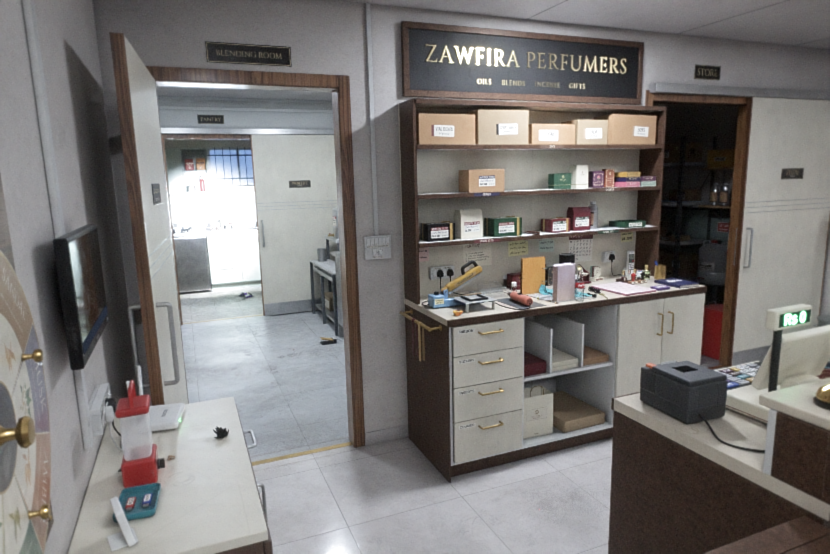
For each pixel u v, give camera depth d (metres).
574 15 3.360
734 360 4.544
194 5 2.715
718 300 5.841
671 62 3.896
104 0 2.571
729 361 4.544
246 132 6.348
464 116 3.129
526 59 3.436
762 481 1.301
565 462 3.175
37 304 1.146
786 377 1.609
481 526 2.614
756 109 4.203
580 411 3.422
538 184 3.607
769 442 1.276
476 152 3.400
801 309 1.512
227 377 4.693
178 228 8.115
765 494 1.296
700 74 4.010
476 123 3.192
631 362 3.348
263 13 2.839
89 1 2.446
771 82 4.301
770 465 1.278
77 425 1.403
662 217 6.424
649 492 1.638
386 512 2.741
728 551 1.107
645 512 1.660
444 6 3.121
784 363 1.562
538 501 2.803
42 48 1.424
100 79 2.566
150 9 2.647
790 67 4.355
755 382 1.589
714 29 3.775
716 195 5.575
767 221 4.441
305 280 6.882
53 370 1.221
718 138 5.671
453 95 3.275
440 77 3.239
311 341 5.683
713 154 5.459
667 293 3.375
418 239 3.124
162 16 2.670
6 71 1.088
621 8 3.241
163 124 6.071
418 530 2.595
